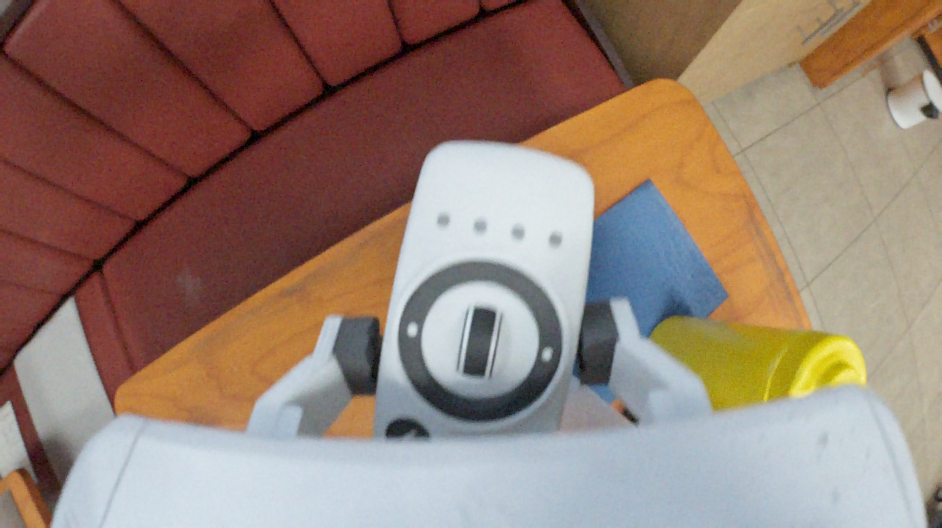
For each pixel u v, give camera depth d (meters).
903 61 1.213
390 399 0.117
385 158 0.730
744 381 0.233
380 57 0.730
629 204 0.414
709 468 0.070
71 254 0.660
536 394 0.112
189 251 0.724
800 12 0.599
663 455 0.074
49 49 0.307
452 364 0.114
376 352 0.128
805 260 1.151
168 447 0.081
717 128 1.189
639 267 0.409
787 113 1.191
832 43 0.997
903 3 0.614
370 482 0.076
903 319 1.122
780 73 1.204
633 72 0.818
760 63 0.899
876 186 1.166
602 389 0.401
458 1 0.687
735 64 0.789
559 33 0.745
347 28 0.625
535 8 0.750
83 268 0.705
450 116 0.734
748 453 0.070
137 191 0.651
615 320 0.116
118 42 0.388
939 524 0.861
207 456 0.080
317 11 0.560
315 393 0.111
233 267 0.720
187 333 0.711
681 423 0.080
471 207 0.112
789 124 1.188
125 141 0.551
